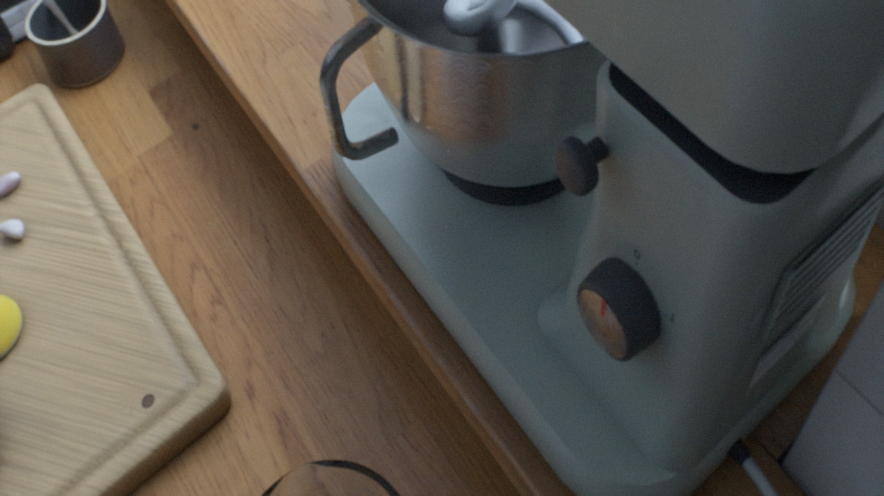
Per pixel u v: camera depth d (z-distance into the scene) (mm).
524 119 435
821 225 348
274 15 740
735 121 284
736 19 259
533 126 440
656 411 432
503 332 500
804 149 283
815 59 252
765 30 253
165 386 629
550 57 404
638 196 356
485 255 532
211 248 731
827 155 291
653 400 429
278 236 732
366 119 607
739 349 376
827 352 502
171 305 669
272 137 662
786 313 379
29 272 699
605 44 328
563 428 464
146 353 646
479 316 508
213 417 630
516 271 524
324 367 657
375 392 641
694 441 431
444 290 520
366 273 596
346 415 633
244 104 699
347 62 698
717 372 383
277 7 745
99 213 733
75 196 742
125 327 661
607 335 397
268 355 667
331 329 676
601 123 355
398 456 611
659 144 327
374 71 474
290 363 661
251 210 751
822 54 251
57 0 866
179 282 714
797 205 308
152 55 878
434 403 632
